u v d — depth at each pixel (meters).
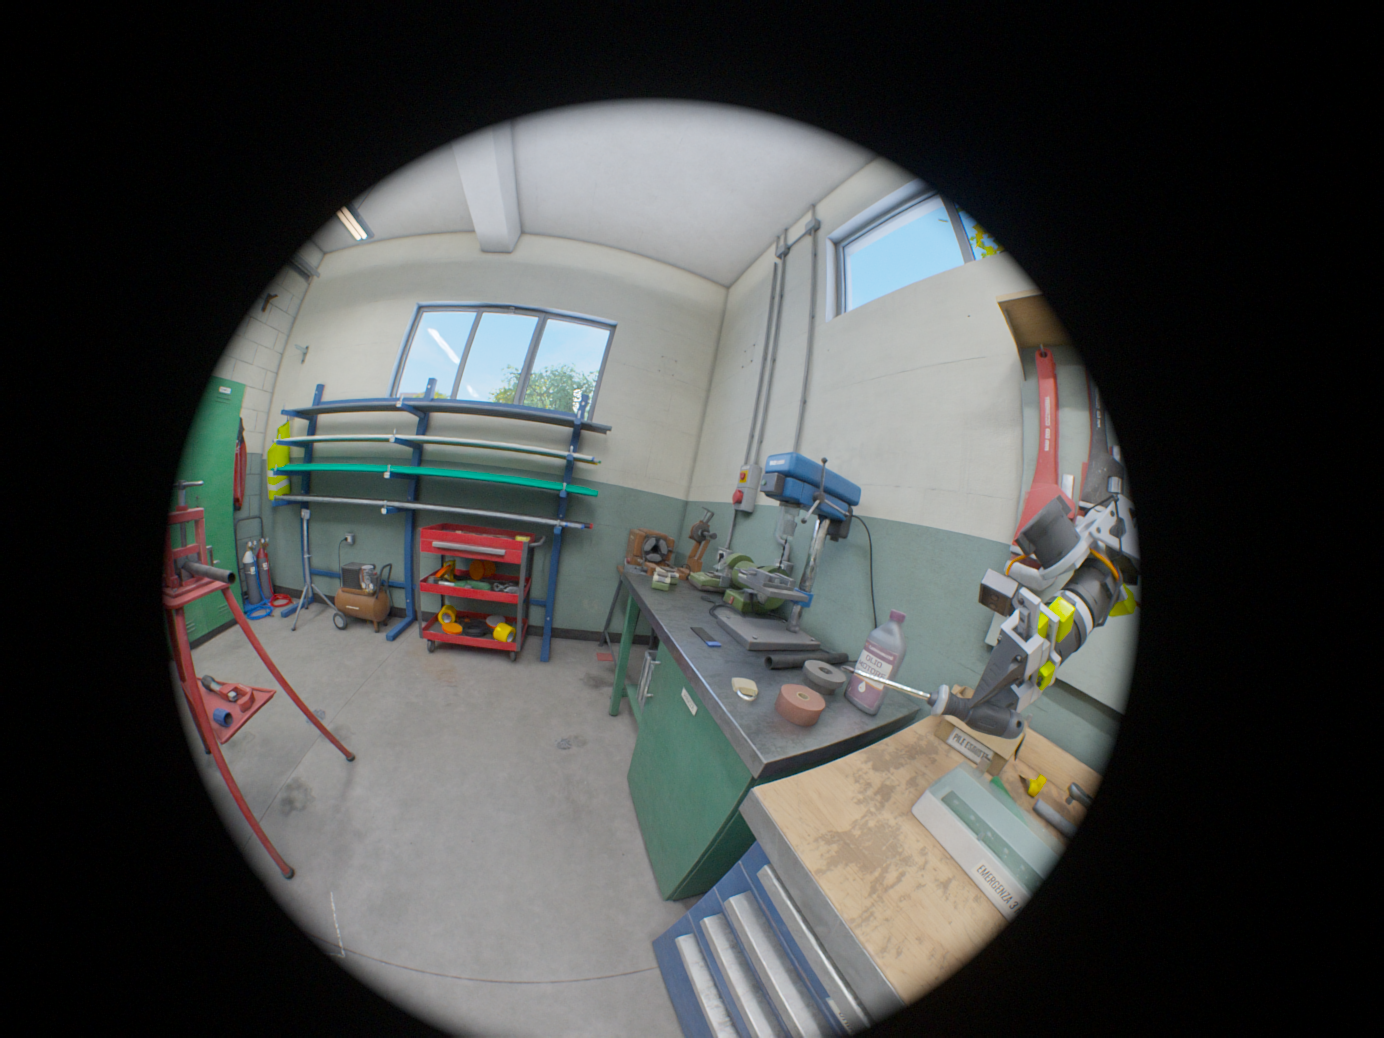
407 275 1.072
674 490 2.344
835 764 0.321
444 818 0.731
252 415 0.777
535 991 0.277
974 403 0.413
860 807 0.242
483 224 0.911
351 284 0.865
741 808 0.287
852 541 0.893
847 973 0.078
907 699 0.606
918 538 0.646
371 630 1.665
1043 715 0.244
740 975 0.176
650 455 2.206
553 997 0.273
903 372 0.619
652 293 1.744
